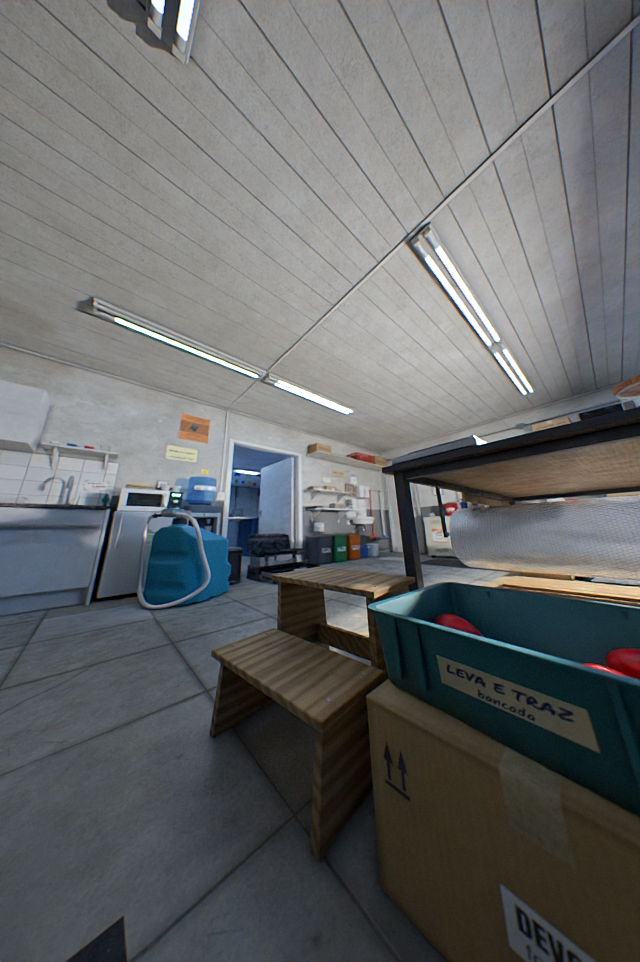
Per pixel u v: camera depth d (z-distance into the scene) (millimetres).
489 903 249
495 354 2285
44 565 1586
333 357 2345
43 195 1182
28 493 1965
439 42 833
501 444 666
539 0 770
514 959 232
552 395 3141
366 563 3305
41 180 1132
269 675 506
